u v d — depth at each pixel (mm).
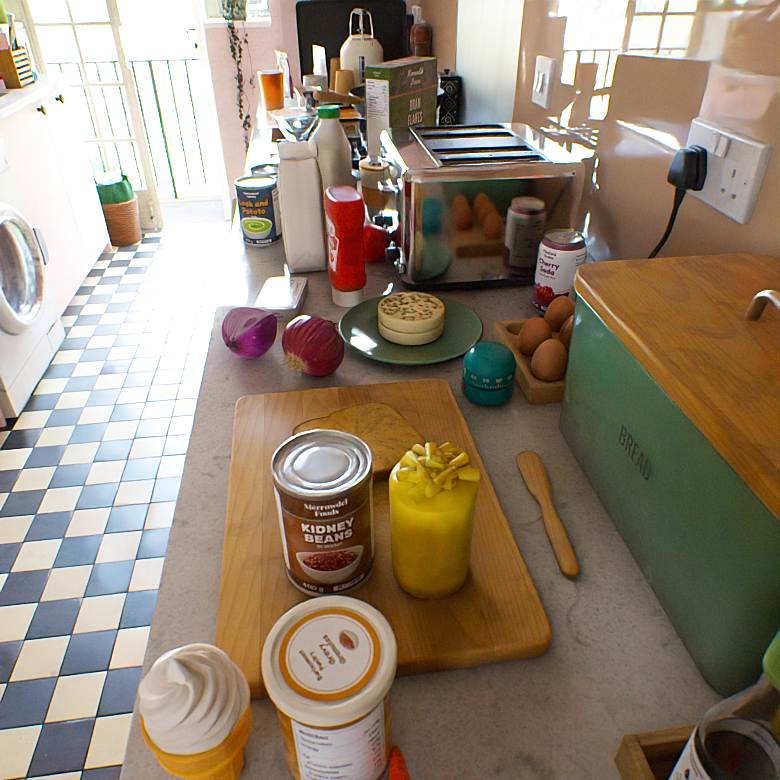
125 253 3497
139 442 2113
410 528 451
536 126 1309
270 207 1126
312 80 2181
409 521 448
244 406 706
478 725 429
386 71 1178
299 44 2541
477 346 727
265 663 347
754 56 670
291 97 2403
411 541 458
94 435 2146
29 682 1407
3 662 1447
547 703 442
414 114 1286
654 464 492
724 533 410
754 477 369
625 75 937
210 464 655
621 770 399
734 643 415
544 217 934
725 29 711
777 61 638
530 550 557
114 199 3431
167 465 2015
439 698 445
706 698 444
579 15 1071
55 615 1552
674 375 450
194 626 495
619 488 558
